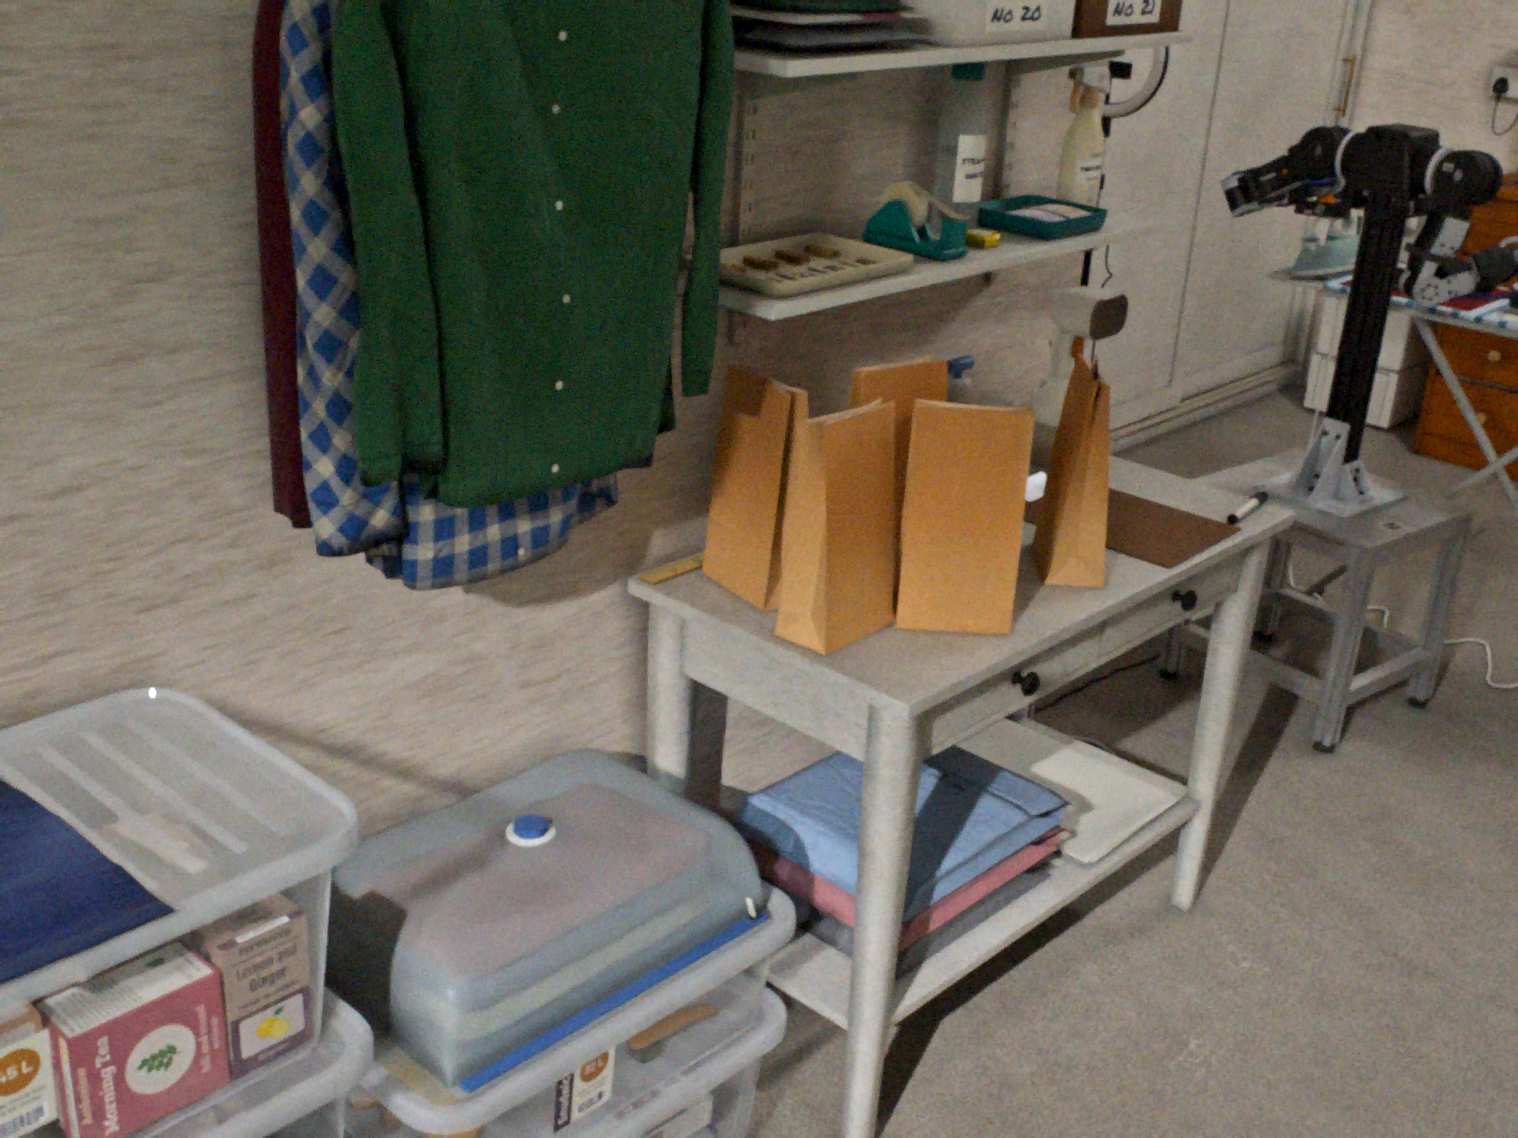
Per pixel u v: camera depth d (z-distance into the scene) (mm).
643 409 1885
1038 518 2490
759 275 2187
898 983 2379
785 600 2148
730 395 2254
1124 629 2462
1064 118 2763
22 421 1625
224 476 1809
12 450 1627
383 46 1501
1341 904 3014
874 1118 2348
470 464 1724
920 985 2377
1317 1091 2546
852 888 2394
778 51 2028
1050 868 2668
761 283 2092
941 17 2167
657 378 1885
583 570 2259
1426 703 3751
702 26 1806
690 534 2397
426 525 1811
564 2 1634
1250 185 3538
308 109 1555
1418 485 5135
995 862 2484
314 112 1557
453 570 1860
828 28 2036
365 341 1594
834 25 2053
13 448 1627
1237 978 2796
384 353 1606
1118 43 2427
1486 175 3176
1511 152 5402
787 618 2158
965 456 2142
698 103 1806
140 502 1745
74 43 1551
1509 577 4487
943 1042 2606
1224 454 5313
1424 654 3681
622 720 2413
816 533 2112
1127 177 4827
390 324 1607
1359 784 3418
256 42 1627
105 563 1737
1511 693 3840
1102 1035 2642
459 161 1608
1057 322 2751
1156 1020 2683
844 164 2395
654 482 2309
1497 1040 2681
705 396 2331
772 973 2386
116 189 1623
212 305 1736
